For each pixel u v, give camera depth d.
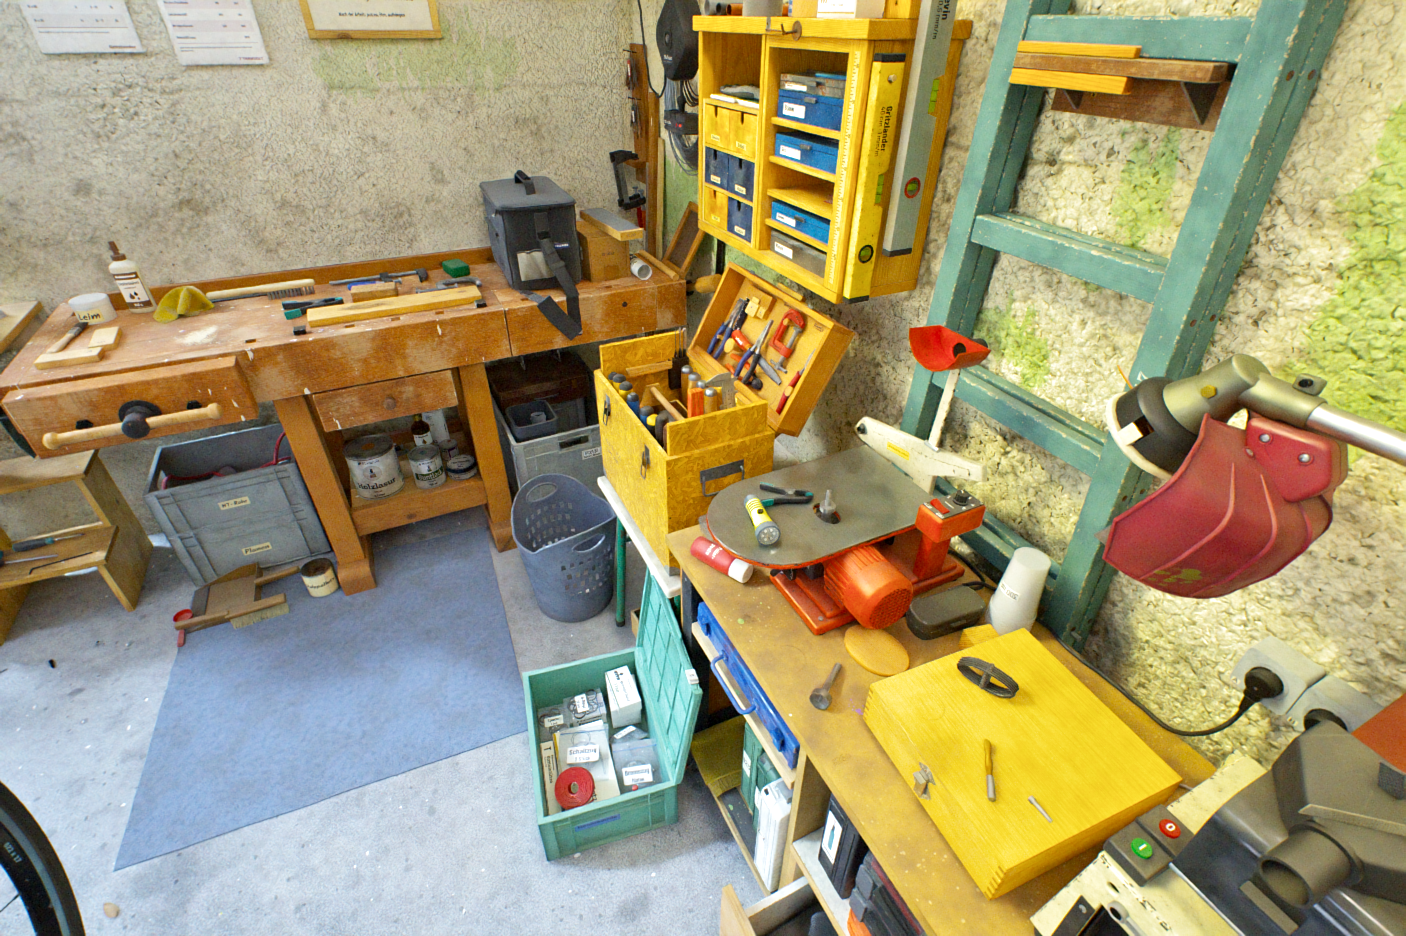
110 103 1.758
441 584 2.166
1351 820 0.460
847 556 1.037
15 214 1.788
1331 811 0.462
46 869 0.789
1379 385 0.730
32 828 0.781
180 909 1.382
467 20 2.006
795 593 1.118
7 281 1.848
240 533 2.124
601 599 2.039
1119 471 0.940
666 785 1.436
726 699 1.634
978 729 0.838
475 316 1.848
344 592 2.110
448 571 2.216
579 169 2.372
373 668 1.887
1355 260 0.725
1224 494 0.620
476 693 1.821
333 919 1.369
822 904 1.073
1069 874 0.780
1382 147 0.683
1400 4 0.648
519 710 1.777
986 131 0.998
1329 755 0.494
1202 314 0.824
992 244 1.044
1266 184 0.755
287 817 1.541
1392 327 0.708
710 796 1.591
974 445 1.295
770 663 1.029
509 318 1.894
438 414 2.367
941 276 1.149
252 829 1.518
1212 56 0.726
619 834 1.501
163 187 1.894
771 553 1.020
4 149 1.716
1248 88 0.701
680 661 1.374
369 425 2.510
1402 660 0.774
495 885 1.425
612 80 2.271
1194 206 0.773
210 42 1.776
